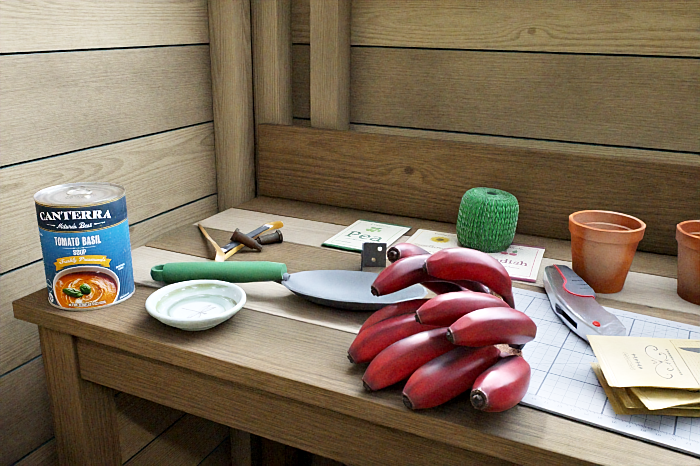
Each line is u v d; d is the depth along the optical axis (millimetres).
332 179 1014
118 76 852
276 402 578
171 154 970
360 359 545
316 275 703
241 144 1049
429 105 985
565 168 857
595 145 899
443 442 513
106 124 845
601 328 584
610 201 844
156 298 640
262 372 550
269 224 906
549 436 468
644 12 828
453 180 929
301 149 1023
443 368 485
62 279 646
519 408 502
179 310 640
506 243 823
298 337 607
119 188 688
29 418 803
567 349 586
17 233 748
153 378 640
